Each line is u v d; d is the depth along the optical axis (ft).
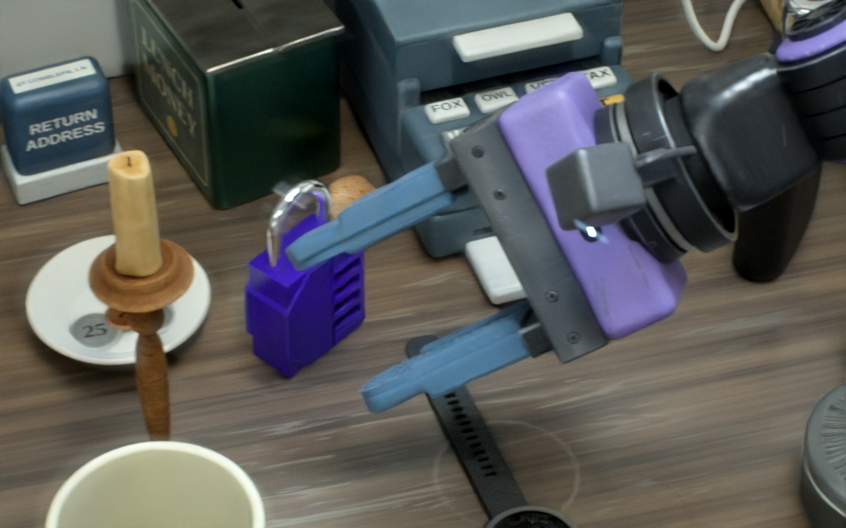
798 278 3.253
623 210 2.296
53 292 3.142
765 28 3.724
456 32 3.180
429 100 3.395
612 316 2.563
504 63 3.256
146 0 3.302
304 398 3.058
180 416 3.029
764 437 3.010
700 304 3.209
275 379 3.085
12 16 3.450
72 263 3.179
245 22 3.229
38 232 3.311
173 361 3.109
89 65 3.294
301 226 3.049
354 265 3.078
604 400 3.061
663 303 2.546
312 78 3.263
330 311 3.076
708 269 3.266
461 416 3.027
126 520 2.638
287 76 3.233
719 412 3.045
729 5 3.773
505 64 3.258
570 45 3.277
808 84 2.446
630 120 2.502
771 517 2.901
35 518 2.885
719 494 2.931
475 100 3.234
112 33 3.530
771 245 3.185
